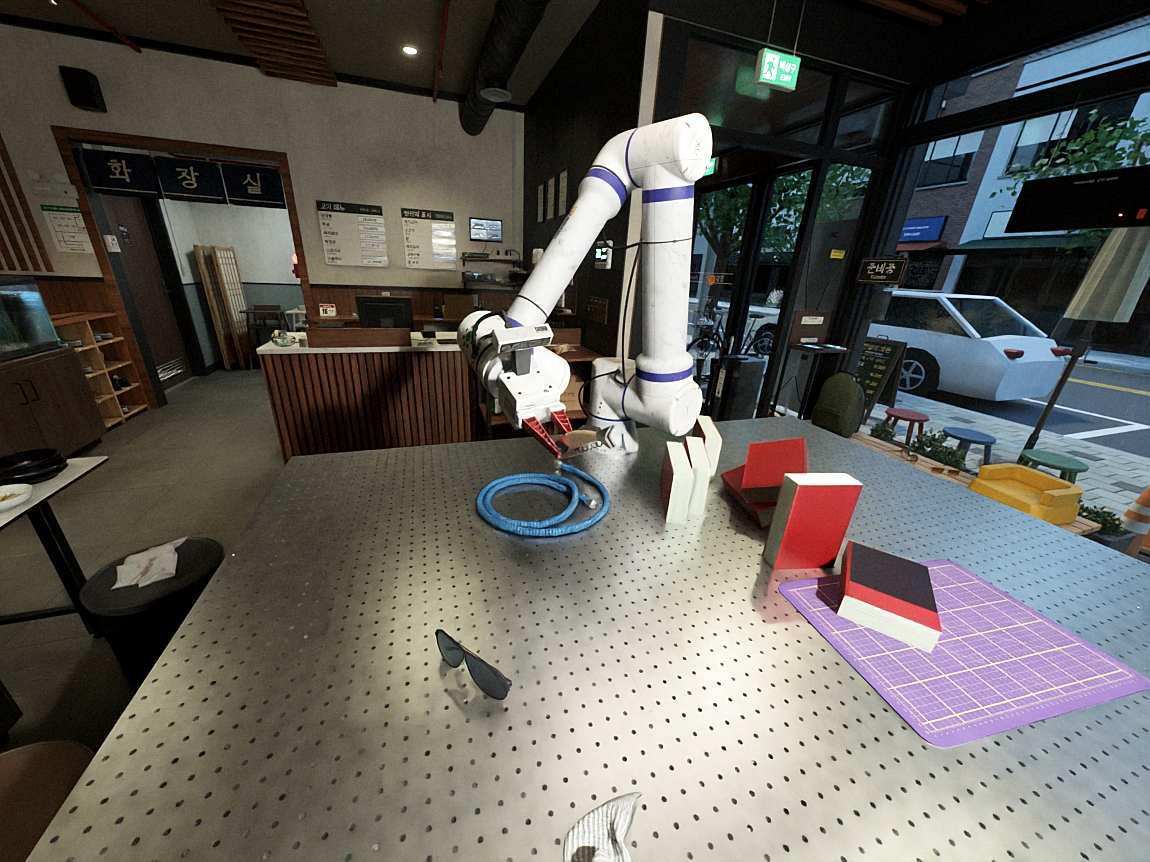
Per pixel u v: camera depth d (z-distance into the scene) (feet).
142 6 8.701
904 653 2.153
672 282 3.217
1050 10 6.426
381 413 9.047
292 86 11.266
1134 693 2.006
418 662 1.984
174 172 11.206
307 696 1.806
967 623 2.366
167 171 11.151
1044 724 1.842
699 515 3.306
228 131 11.184
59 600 5.802
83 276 11.307
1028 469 6.714
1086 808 1.548
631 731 1.738
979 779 1.623
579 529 3.015
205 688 1.818
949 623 2.360
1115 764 1.698
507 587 2.473
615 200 3.127
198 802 1.442
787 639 2.211
